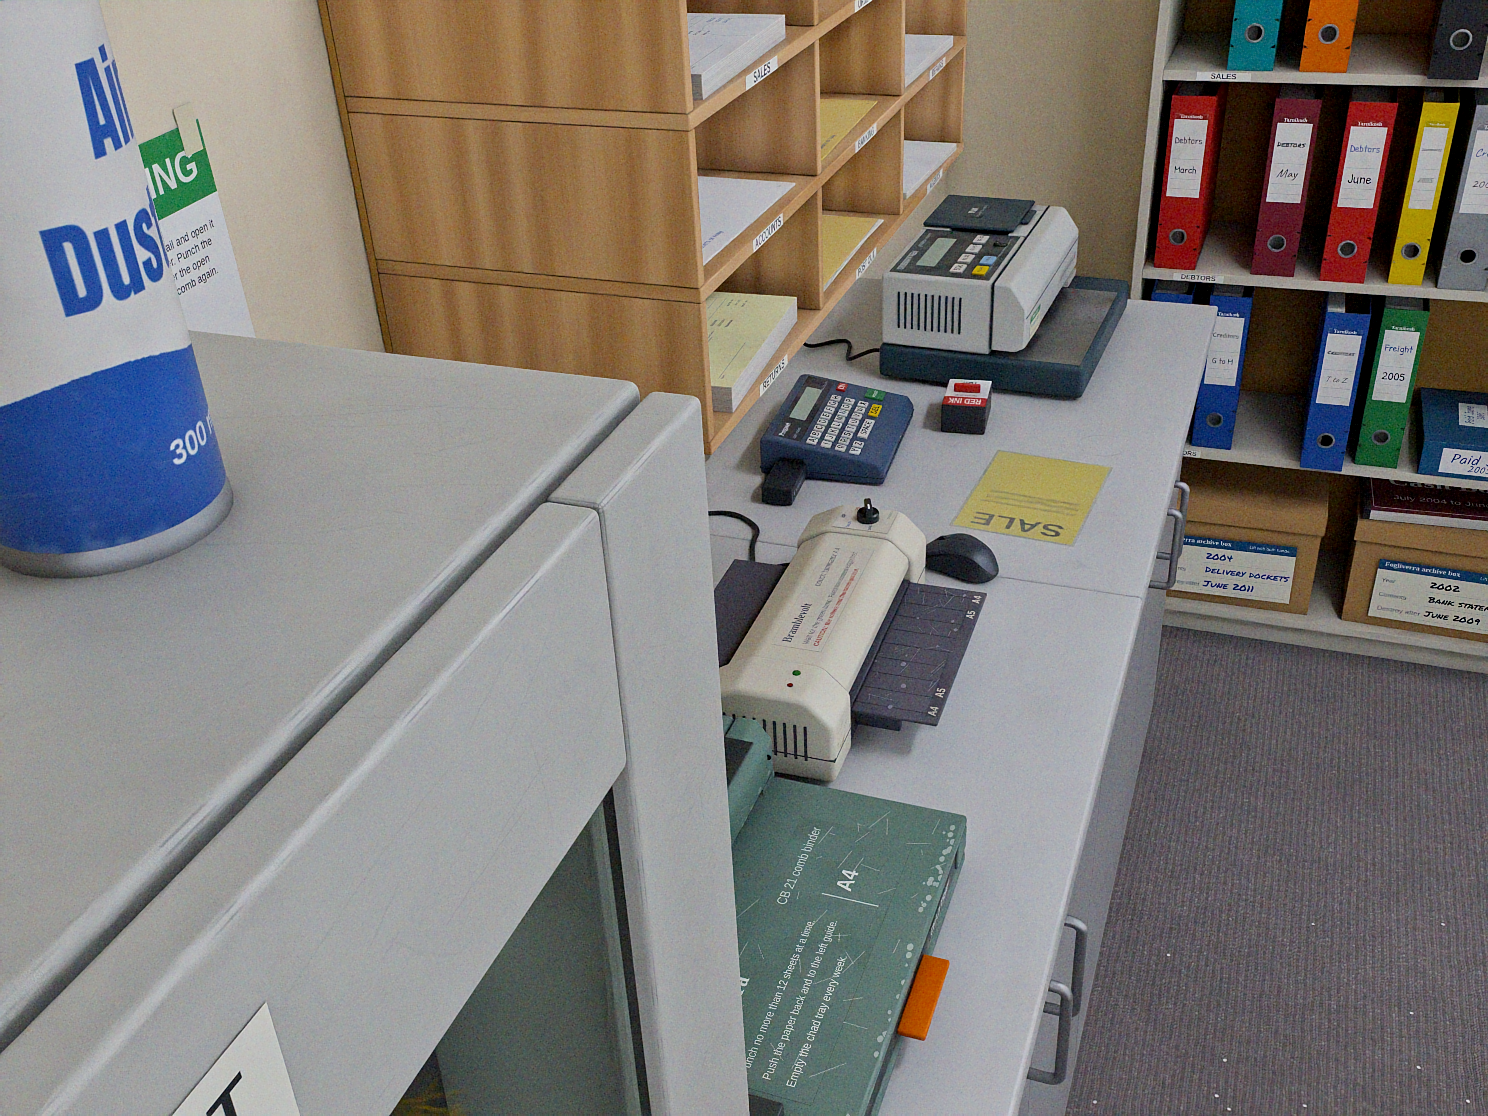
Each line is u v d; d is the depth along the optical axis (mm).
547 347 1206
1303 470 3099
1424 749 2785
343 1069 309
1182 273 2765
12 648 340
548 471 407
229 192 1060
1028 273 2090
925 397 2116
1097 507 1819
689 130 1067
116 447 355
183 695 321
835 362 2239
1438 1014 2255
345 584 357
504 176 1140
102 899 268
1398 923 2415
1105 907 2241
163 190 998
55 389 342
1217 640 3119
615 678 415
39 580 366
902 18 1558
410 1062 336
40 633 345
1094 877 1916
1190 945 2392
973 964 1192
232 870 275
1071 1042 1934
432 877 333
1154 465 1906
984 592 1666
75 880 272
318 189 1154
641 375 1187
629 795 442
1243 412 3064
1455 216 2559
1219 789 2713
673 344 1162
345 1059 309
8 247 325
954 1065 1108
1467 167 2515
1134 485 1862
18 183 320
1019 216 2249
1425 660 3007
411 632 349
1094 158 3049
